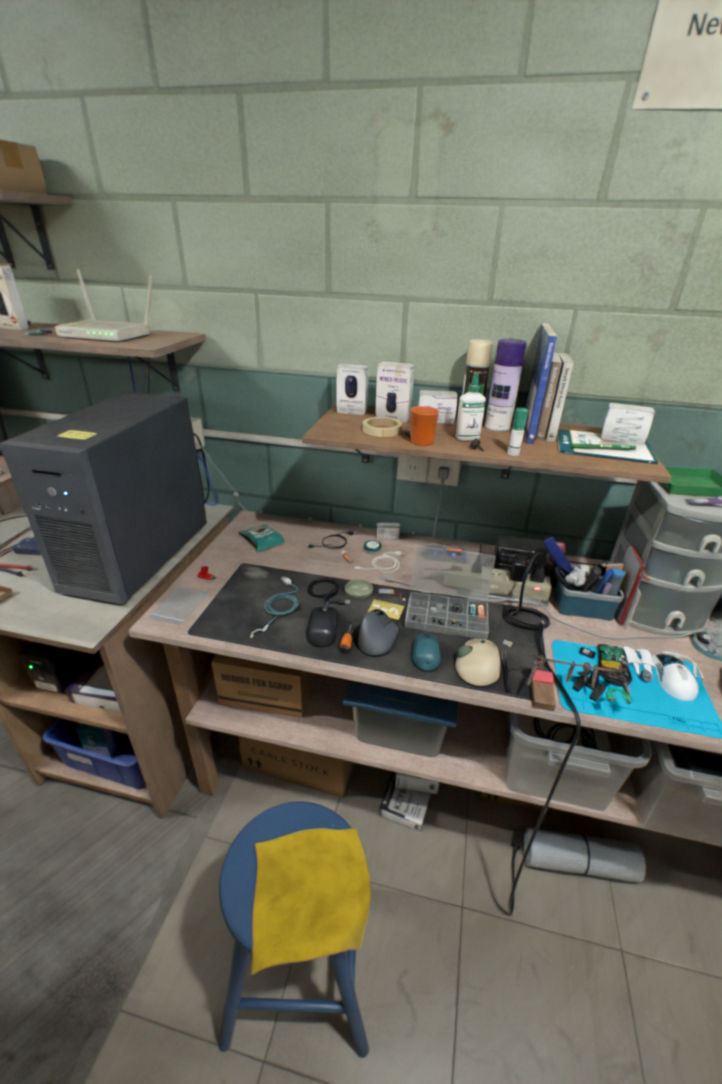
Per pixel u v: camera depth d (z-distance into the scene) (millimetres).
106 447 1073
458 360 1274
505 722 1351
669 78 931
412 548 1473
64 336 1278
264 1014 1152
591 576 1146
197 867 1414
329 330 1311
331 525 1578
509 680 1038
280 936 904
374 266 1209
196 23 1053
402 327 1267
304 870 998
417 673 1049
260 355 1390
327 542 1491
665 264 1077
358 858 1019
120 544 1163
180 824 1515
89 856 1432
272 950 885
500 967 1235
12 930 1278
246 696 1343
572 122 996
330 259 1225
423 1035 1127
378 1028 1136
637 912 1343
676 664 1044
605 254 1093
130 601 1235
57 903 1331
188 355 1438
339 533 1529
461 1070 1081
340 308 1277
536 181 1056
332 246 1208
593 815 1150
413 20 974
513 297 1175
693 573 1069
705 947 1280
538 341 1196
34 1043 1102
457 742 1294
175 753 1547
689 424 1226
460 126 1039
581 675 1043
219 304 1342
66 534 1131
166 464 1296
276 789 1617
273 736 1297
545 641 1145
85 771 1563
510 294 1173
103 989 1183
